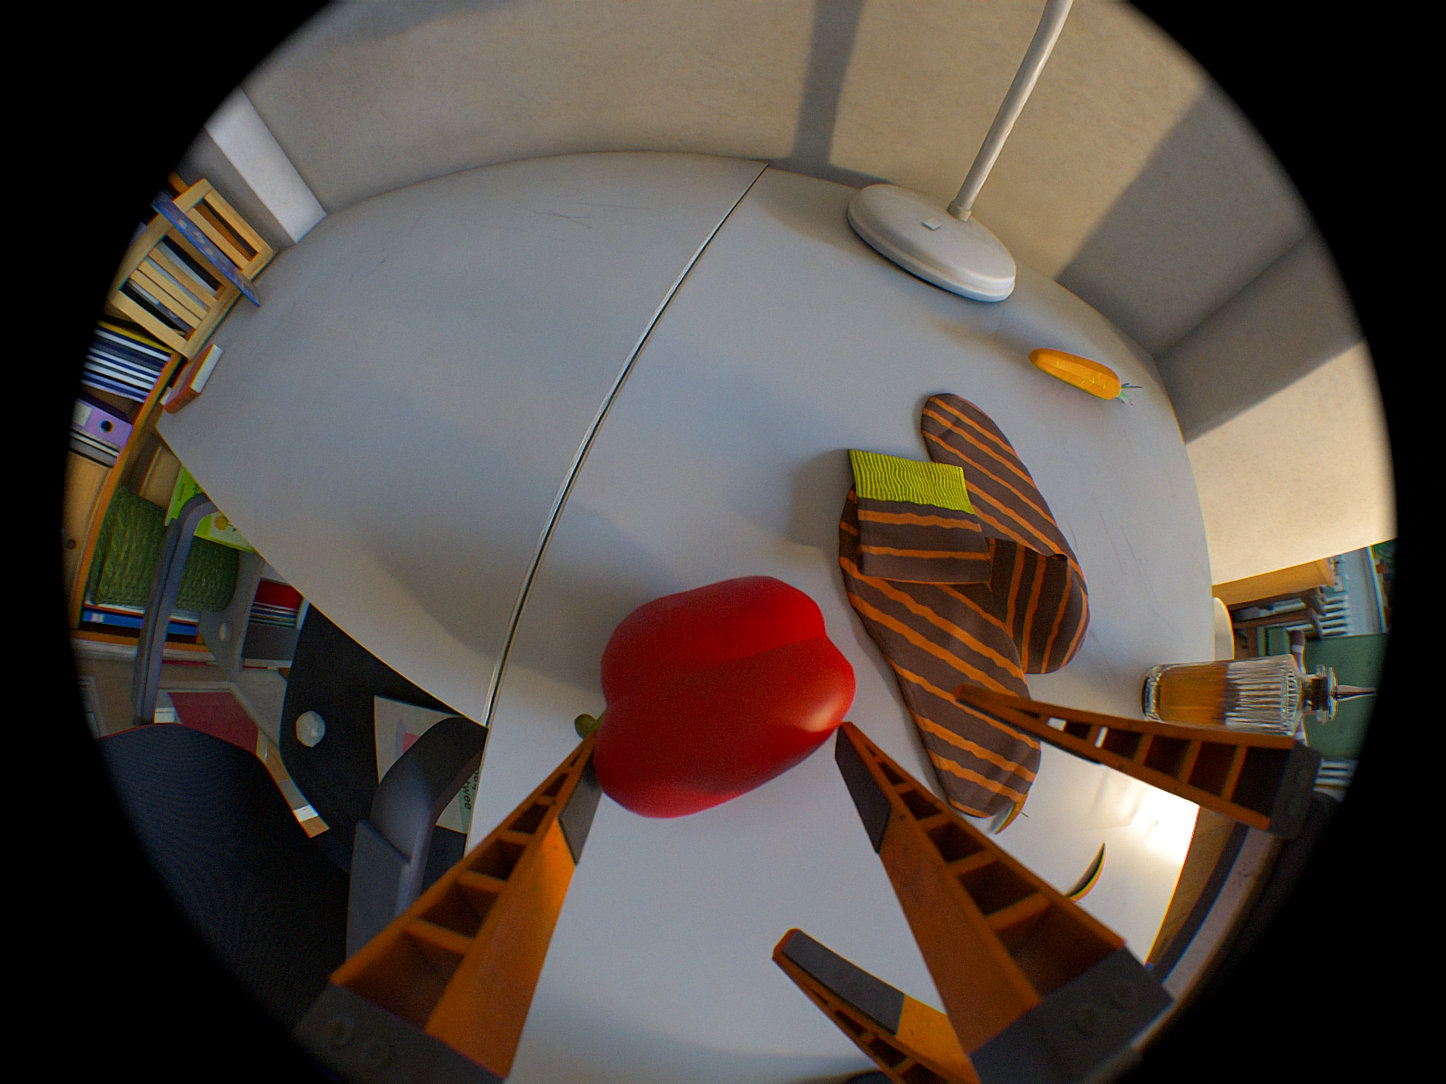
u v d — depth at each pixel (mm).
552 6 122
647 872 127
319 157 216
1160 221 152
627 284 221
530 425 185
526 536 168
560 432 184
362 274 242
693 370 199
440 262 237
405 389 192
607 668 100
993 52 109
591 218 251
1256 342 128
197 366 183
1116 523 191
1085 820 131
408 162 289
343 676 323
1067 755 145
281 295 249
